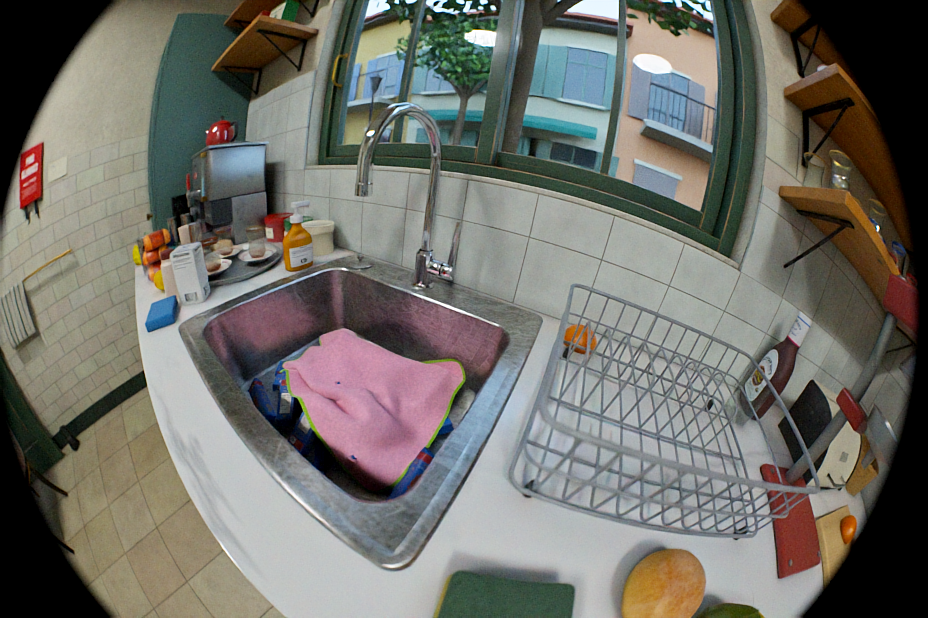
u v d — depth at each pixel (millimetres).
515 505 201
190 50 315
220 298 415
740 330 344
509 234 523
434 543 163
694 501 177
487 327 497
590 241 454
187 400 208
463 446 255
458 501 202
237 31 436
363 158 305
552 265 507
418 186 570
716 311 366
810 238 182
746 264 302
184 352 269
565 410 318
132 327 772
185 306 364
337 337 516
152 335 268
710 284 359
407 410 445
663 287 413
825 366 190
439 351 566
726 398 344
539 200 469
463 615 93
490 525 182
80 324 390
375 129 294
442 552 156
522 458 250
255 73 670
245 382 444
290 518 151
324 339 585
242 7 300
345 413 364
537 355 421
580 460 228
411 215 608
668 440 268
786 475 131
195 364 256
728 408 318
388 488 323
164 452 651
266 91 679
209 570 342
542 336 475
